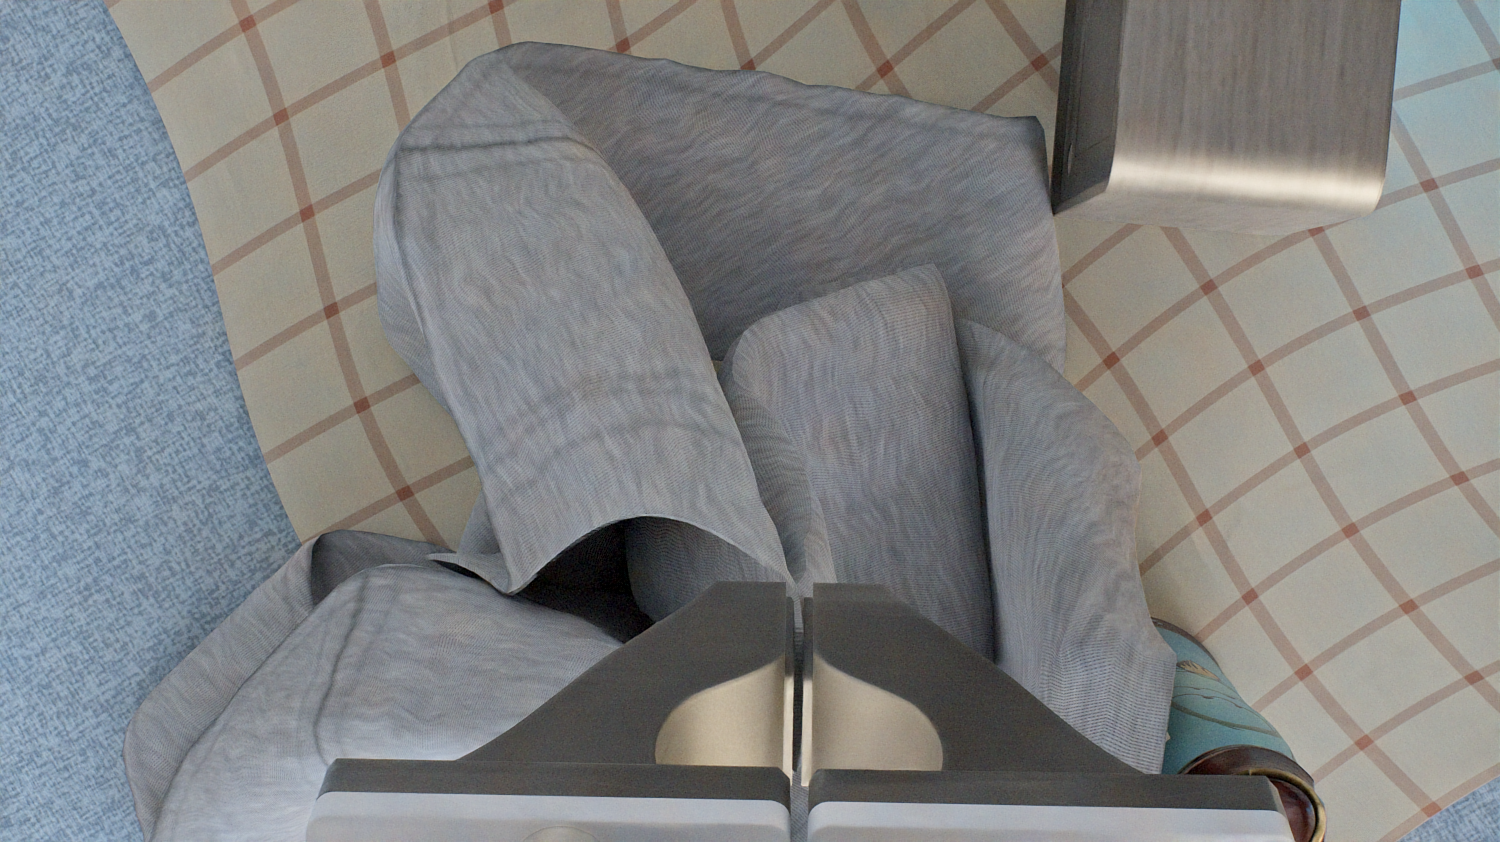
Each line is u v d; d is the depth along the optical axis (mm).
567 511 321
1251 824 211
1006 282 389
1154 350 405
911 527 371
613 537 385
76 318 407
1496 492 407
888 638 269
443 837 211
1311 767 408
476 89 369
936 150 391
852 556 370
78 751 409
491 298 335
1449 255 406
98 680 409
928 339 372
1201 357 405
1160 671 309
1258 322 406
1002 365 368
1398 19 334
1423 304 406
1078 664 313
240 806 356
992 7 404
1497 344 406
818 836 210
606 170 357
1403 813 408
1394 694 407
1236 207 346
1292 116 334
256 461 408
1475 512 407
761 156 401
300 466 405
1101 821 211
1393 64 334
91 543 408
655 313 325
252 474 408
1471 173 406
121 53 405
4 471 407
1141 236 406
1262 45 334
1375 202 337
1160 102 334
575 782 216
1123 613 320
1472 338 406
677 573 337
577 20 404
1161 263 406
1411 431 407
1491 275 406
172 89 403
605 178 353
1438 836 410
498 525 333
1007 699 254
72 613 408
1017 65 405
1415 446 407
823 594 281
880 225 397
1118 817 211
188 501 408
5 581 408
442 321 339
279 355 404
